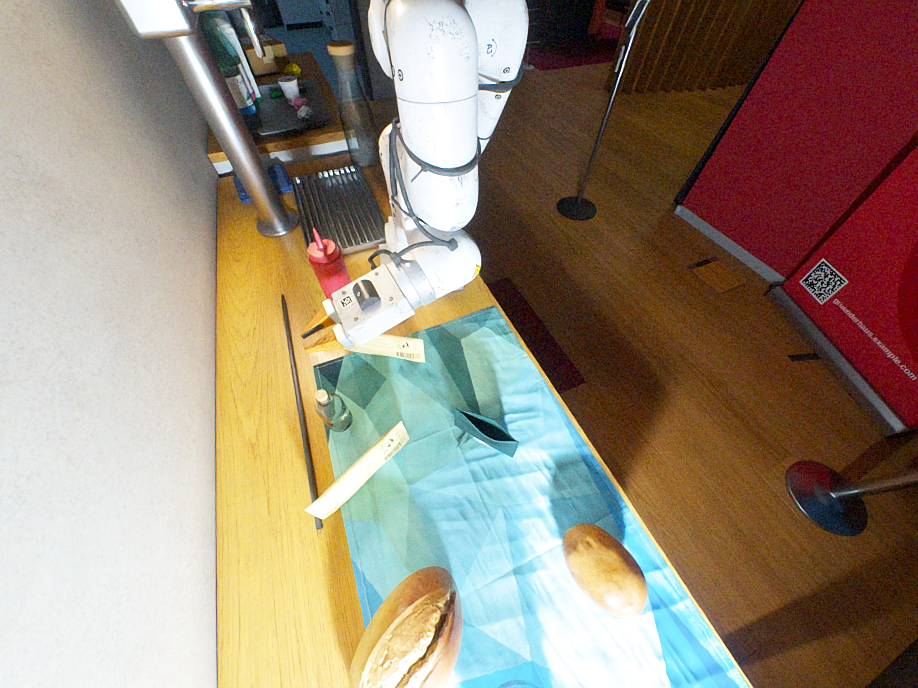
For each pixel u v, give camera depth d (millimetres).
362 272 736
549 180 2683
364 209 872
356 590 405
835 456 1391
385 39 292
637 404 1527
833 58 1484
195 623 358
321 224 833
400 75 281
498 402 553
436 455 501
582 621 388
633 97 3776
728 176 2034
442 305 680
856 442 1427
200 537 411
